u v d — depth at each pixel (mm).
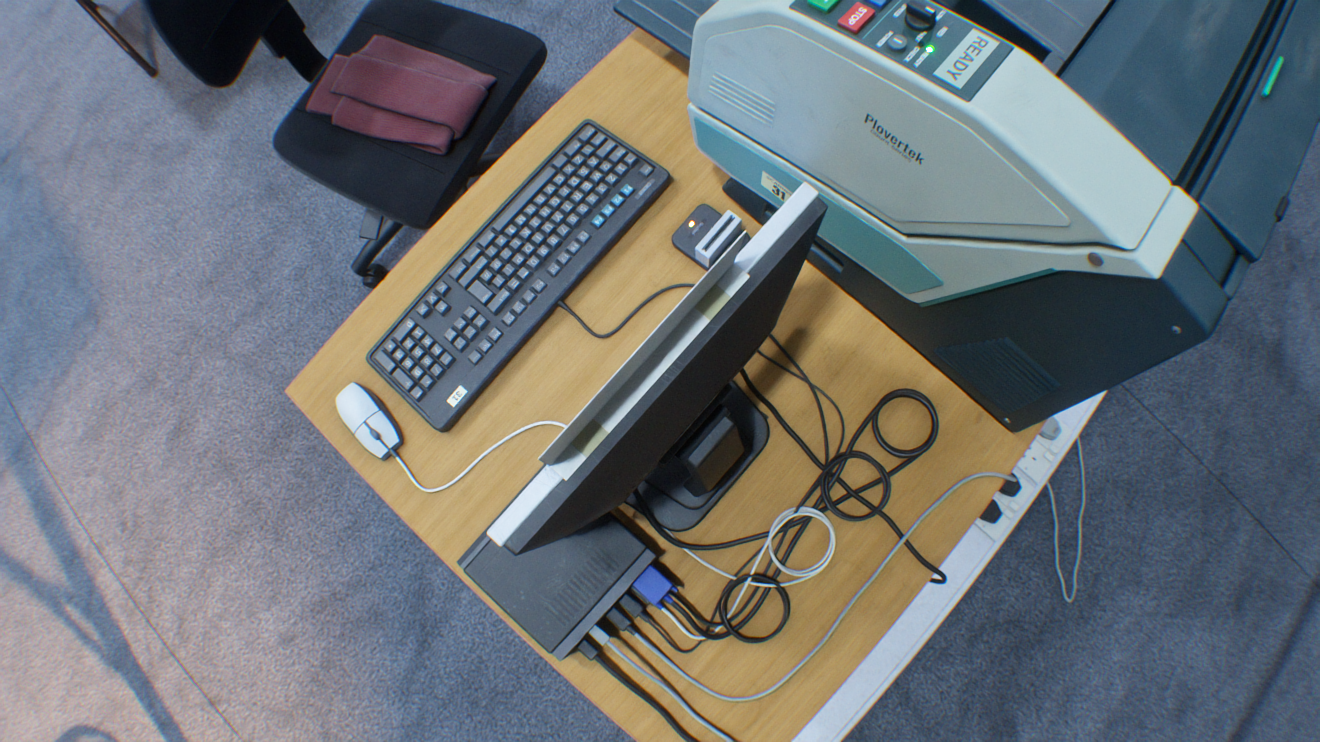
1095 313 621
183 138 2021
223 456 1799
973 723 1556
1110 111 542
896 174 685
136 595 1734
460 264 1058
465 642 1669
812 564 961
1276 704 1483
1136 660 1551
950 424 987
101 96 2097
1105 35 572
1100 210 524
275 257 1906
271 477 1779
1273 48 561
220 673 1680
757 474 991
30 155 2078
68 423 1852
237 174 1974
